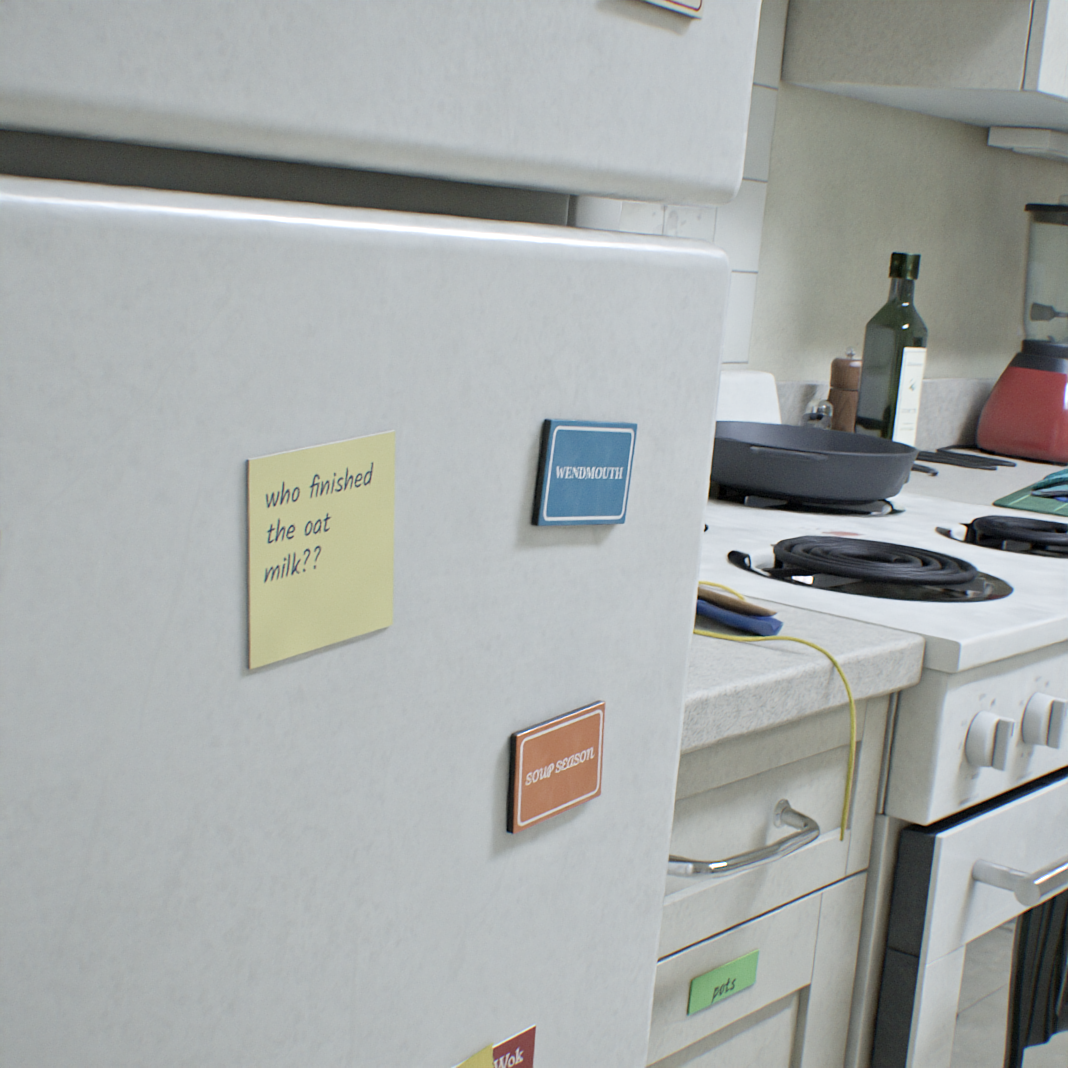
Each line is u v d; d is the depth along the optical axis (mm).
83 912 660
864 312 2616
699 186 886
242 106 655
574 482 838
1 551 607
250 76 655
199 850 699
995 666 1503
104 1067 680
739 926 1330
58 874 648
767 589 1562
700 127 876
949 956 1497
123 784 665
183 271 647
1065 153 2770
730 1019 1340
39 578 620
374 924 787
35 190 599
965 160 2779
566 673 865
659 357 881
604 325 843
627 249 850
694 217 2238
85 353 620
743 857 1227
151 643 664
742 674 1250
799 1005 1438
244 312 672
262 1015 742
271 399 689
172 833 687
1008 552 1887
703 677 1231
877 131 2560
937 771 1449
